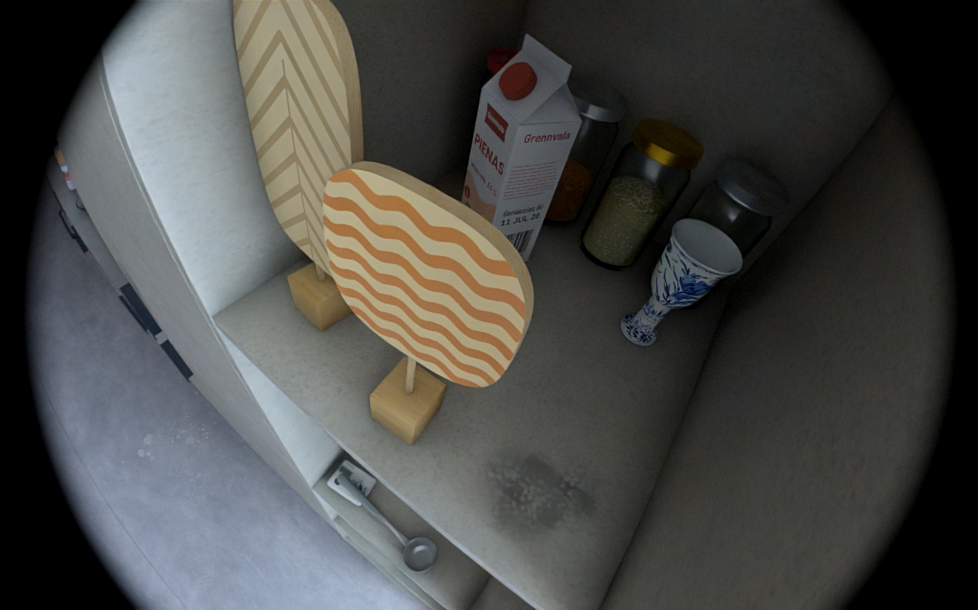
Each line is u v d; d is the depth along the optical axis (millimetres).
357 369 368
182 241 300
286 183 299
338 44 184
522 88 326
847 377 194
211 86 251
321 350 372
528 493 331
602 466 358
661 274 386
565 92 336
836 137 384
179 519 1443
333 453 853
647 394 416
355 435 331
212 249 329
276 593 1377
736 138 448
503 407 374
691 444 342
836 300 252
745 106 423
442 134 517
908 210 214
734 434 279
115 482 1448
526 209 419
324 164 248
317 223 301
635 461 367
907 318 169
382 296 240
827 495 156
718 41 401
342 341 383
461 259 183
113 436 1556
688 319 498
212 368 650
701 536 231
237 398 673
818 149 402
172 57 217
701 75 431
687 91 450
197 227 305
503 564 293
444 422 354
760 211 385
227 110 271
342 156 231
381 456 325
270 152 290
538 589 287
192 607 1266
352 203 198
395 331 260
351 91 200
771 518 182
